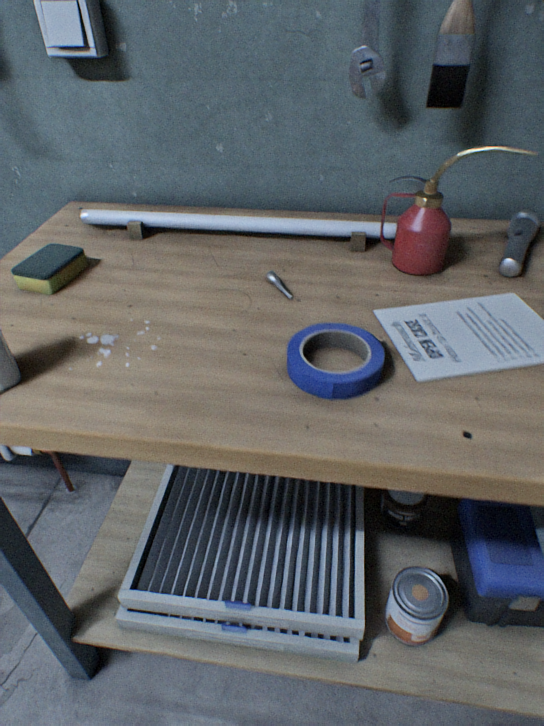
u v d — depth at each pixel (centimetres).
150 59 82.6
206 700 110.9
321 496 120.3
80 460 156.6
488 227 87.8
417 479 48.4
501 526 100.3
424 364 58.7
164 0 77.1
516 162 84.1
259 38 78.4
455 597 107.6
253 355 61.1
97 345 63.2
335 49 77.8
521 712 91.5
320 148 87.5
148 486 131.5
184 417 53.1
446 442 49.8
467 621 103.7
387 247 78.1
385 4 73.3
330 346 61.9
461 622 103.6
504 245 82.4
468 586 101.8
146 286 74.2
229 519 114.5
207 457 51.2
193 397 55.5
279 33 77.5
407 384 56.5
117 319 67.6
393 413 53.0
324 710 109.0
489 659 98.1
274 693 111.7
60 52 80.0
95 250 83.6
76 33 77.2
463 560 105.5
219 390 56.3
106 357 61.3
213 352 61.7
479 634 101.7
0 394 56.4
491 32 73.5
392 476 48.7
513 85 77.2
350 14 74.6
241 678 114.1
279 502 119.7
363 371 54.5
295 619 95.7
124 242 85.7
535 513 65.9
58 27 77.1
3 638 121.7
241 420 52.6
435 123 82.2
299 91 82.3
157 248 83.8
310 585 101.9
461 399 54.5
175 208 96.8
